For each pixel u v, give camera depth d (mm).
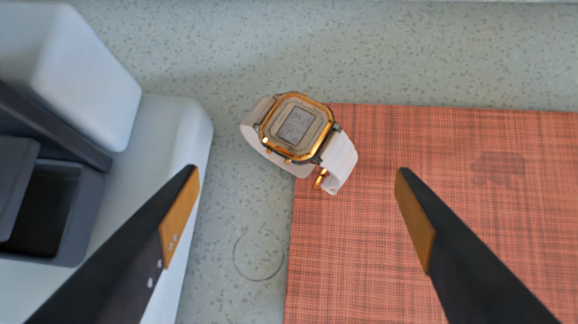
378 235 260
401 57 305
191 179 169
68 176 229
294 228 266
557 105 281
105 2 349
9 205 171
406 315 243
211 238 272
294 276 256
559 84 286
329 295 251
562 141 269
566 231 250
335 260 257
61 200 225
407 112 286
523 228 253
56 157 212
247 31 325
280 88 305
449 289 118
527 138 272
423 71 299
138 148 243
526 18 306
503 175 265
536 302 99
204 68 317
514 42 300
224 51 321
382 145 280
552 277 242
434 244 131
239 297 258
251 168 286
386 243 258
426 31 310
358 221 264
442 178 268
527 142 271
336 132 219
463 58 299
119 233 127
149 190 234
